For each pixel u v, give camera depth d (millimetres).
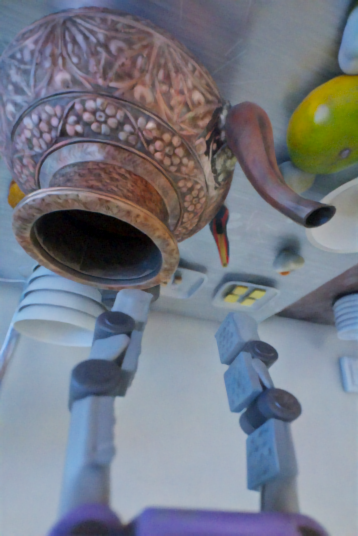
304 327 854
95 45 150
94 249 247
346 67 205
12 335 505
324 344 853
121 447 578
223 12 201
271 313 692
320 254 459
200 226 260
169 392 651
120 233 325
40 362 592
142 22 158
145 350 672
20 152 190
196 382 681
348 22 188
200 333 736
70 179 175
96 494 56
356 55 194
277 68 230
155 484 571
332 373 820
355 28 183
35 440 537
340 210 358
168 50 160
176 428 626
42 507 503
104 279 243
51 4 202
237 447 651
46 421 555
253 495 622
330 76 233
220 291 570
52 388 580
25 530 484
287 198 147
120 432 588
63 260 225
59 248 221
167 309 705
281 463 69
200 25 208
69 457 60
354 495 695
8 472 507
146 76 157
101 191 153
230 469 628
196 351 712
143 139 173
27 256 514
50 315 400
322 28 206
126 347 84
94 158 176
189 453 614
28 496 503
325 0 193
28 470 517
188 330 728
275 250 455
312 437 721
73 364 610
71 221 237
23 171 202
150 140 175
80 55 151
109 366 75
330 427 748
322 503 663
